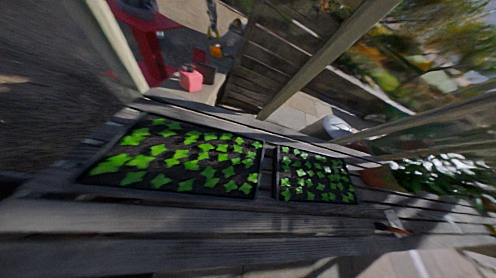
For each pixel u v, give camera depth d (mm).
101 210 222
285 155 413
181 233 761
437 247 534
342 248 363
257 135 461
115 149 245
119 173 229
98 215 218
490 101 332
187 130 324
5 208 186
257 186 311
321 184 409
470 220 802
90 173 214
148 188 235
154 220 241
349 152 652
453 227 673
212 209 289
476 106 348
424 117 428
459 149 613
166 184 248
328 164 476
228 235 846
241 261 261
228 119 447
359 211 464
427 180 415
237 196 288
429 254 1516
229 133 358
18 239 183
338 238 374
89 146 260
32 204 197
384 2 187
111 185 219
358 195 508
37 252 179
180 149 293
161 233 728
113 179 222
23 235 194
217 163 310
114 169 223
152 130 290
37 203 200
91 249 197
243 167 332
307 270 921
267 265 844
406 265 1297
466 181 527
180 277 671
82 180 206
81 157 247
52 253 183
